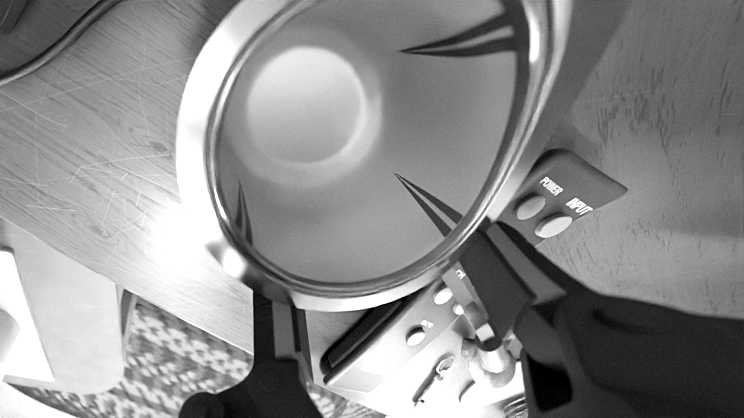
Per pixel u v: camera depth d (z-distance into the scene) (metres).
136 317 0.969
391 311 0.168
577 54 0.051
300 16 0.082
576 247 0.161
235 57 0.052
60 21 0.090
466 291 0.080
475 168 0.075
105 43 0.096
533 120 0.058
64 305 0.521
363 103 0.112
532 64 0.052
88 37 0.094
